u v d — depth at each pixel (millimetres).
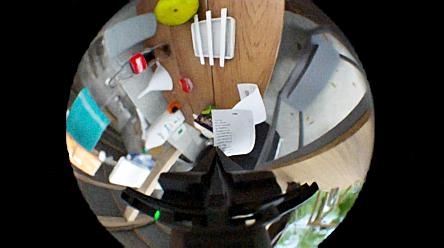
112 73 1325
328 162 94
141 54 110
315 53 234
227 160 84
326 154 91
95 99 992
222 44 103
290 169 200
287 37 382
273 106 1011
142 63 123
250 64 119
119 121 2385
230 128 131
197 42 123
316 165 124
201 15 75
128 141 2249
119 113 2291
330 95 430
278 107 662
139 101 322
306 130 898
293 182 244
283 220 131
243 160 941
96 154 510
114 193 532
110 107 1793
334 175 89
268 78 120
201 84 215
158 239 358
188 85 218
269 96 950
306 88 450
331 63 182
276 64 642
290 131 1095
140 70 132
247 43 94
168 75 252
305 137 972
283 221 127
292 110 875
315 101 605
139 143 2232
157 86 258
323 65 244
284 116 1005
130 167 548
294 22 223
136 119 2846
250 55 108
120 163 480
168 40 140
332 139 83
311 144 144
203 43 121
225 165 76
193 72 195
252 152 988
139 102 325
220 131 127
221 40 98
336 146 68
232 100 201
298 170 180
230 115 139
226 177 63
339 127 70
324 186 140
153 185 610
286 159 222
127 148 2091
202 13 71
